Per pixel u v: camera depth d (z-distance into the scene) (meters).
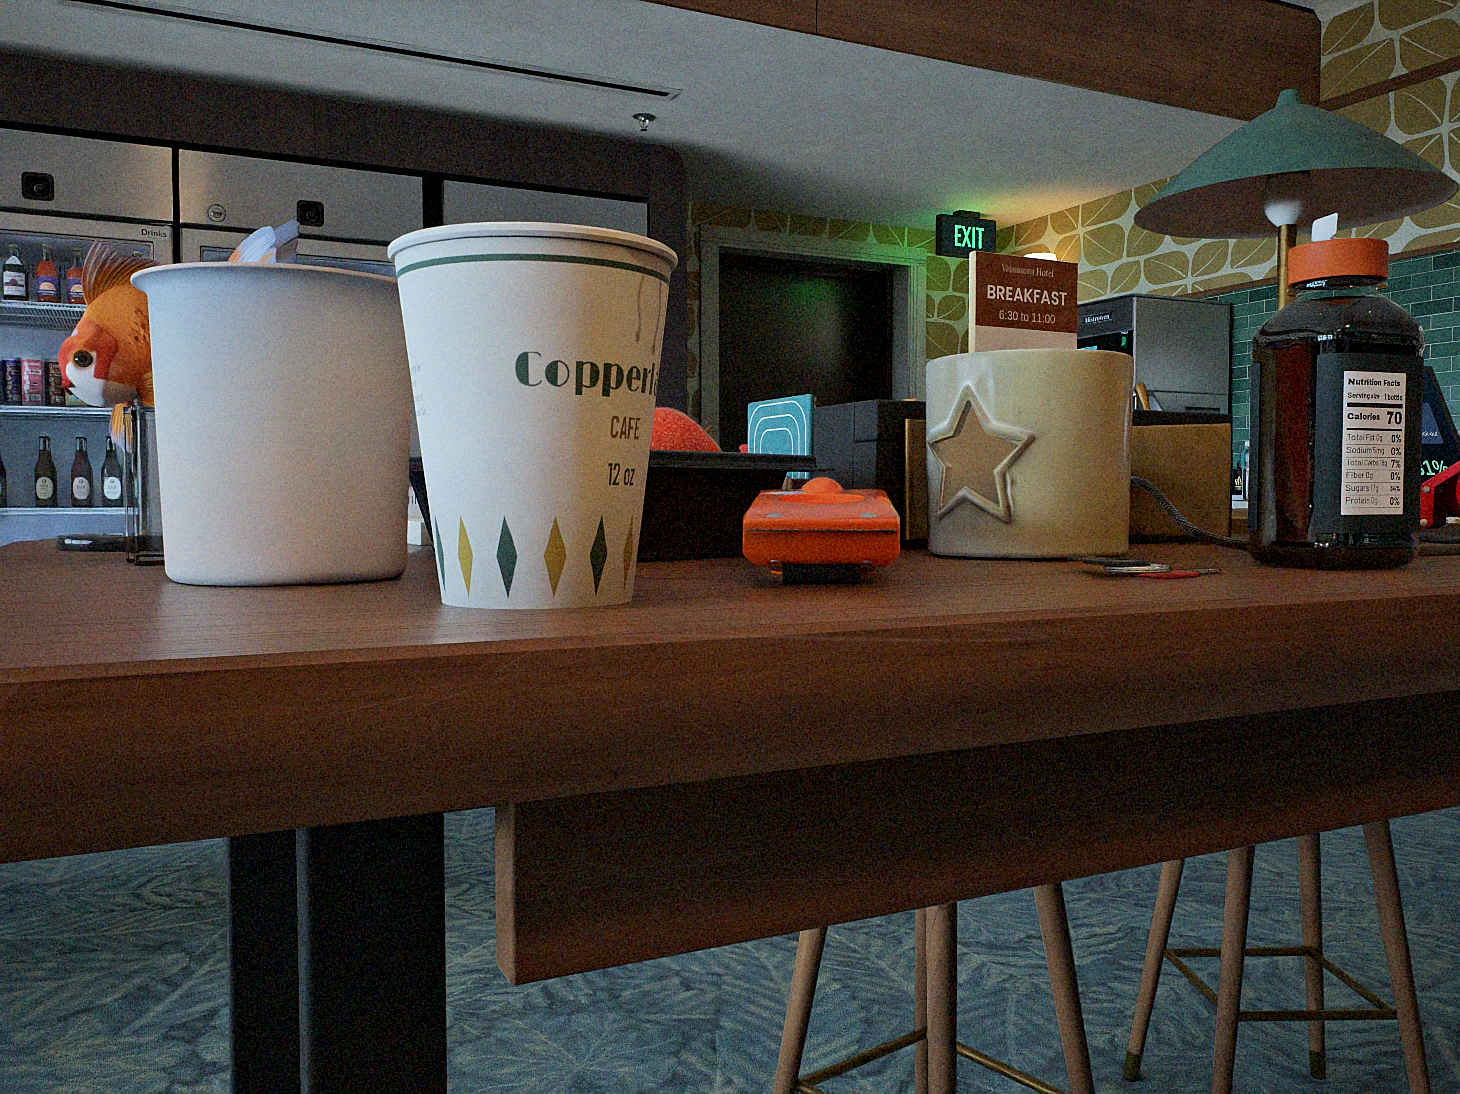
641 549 0.591
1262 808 0.533
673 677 0.290
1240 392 4.772
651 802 0.399
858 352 6.348
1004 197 5.438
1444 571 0.512
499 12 3.347
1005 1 3.769
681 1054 1.970
